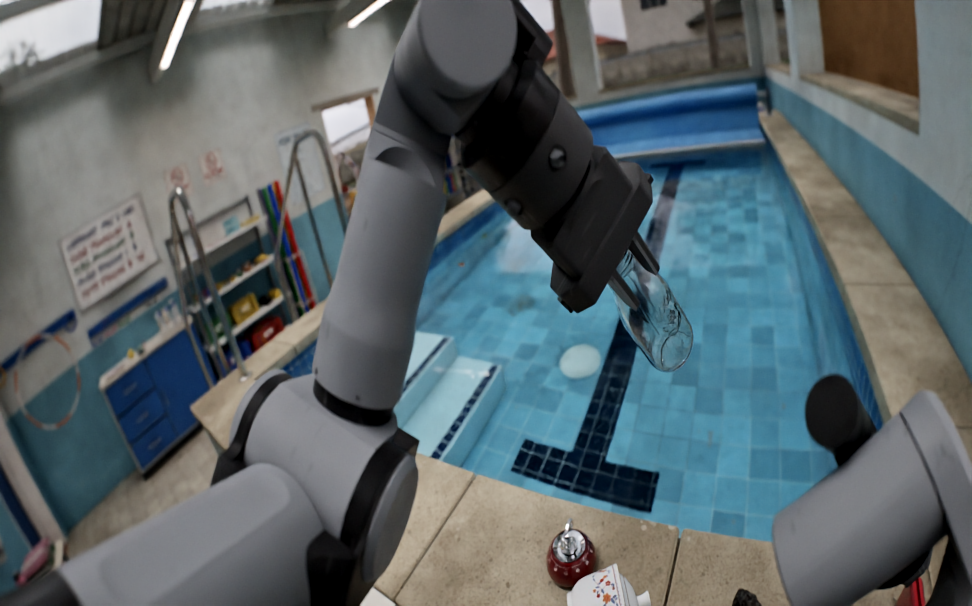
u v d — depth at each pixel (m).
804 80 2.162
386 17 5.888
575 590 0.482
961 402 0.463
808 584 0.155
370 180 0.248
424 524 0.764
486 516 0.744
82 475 2.464
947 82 0.516
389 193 0.244
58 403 2.308
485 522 0.733
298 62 4.633
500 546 0.679
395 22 6.062
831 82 1.613
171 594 0.111
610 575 0.471
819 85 1.788
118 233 2.877
